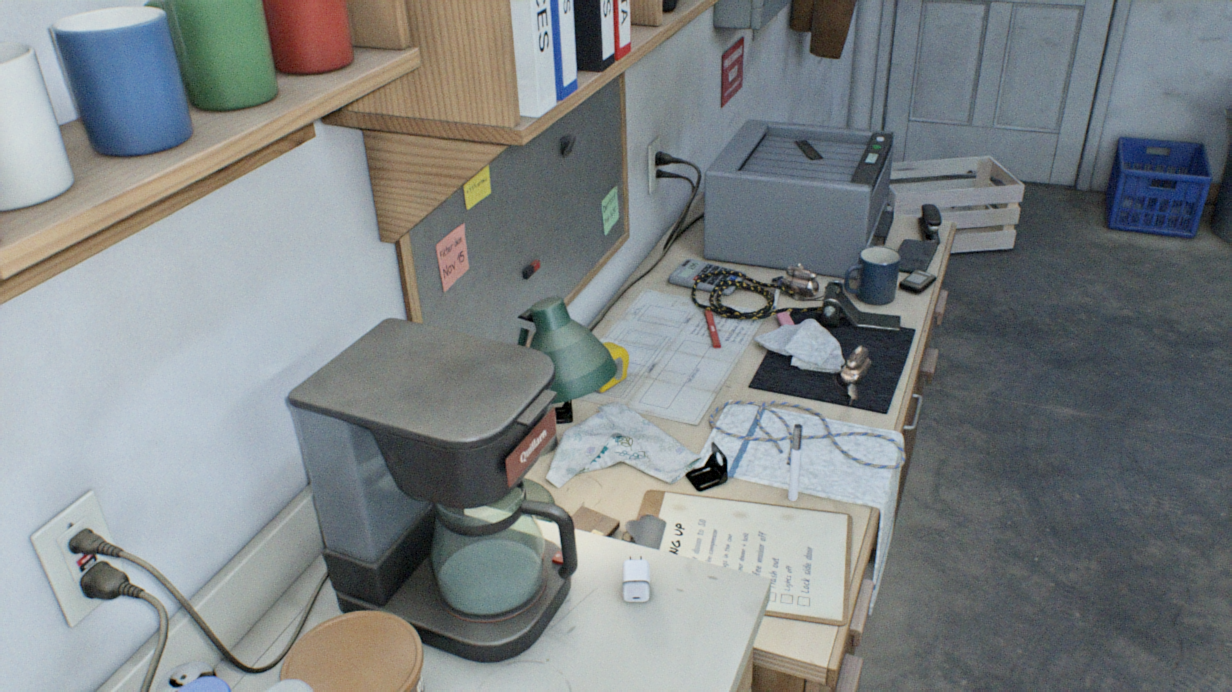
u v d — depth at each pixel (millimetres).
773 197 2139
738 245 2226
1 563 861
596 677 1084
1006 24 4218
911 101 4524
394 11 986
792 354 1864
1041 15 4155
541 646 1124
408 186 1241
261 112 848
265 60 854
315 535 1248
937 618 2321
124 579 937
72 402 901
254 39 837
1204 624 2277
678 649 1113
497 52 1023
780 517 1512
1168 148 4214
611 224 2036
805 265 2191
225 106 847
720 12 2467
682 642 1122
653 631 1137
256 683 1093
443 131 1096
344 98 915
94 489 940
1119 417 2966
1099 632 2268
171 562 1051
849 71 4490
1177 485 2694
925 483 2738
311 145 1147
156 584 1036
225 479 1107
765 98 3119
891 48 4440
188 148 776
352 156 1222
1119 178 3953
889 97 4550
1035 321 3460
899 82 4501
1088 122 4314
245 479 1138
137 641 1024
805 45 3535
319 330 1219
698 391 1818
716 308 2068
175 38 826
